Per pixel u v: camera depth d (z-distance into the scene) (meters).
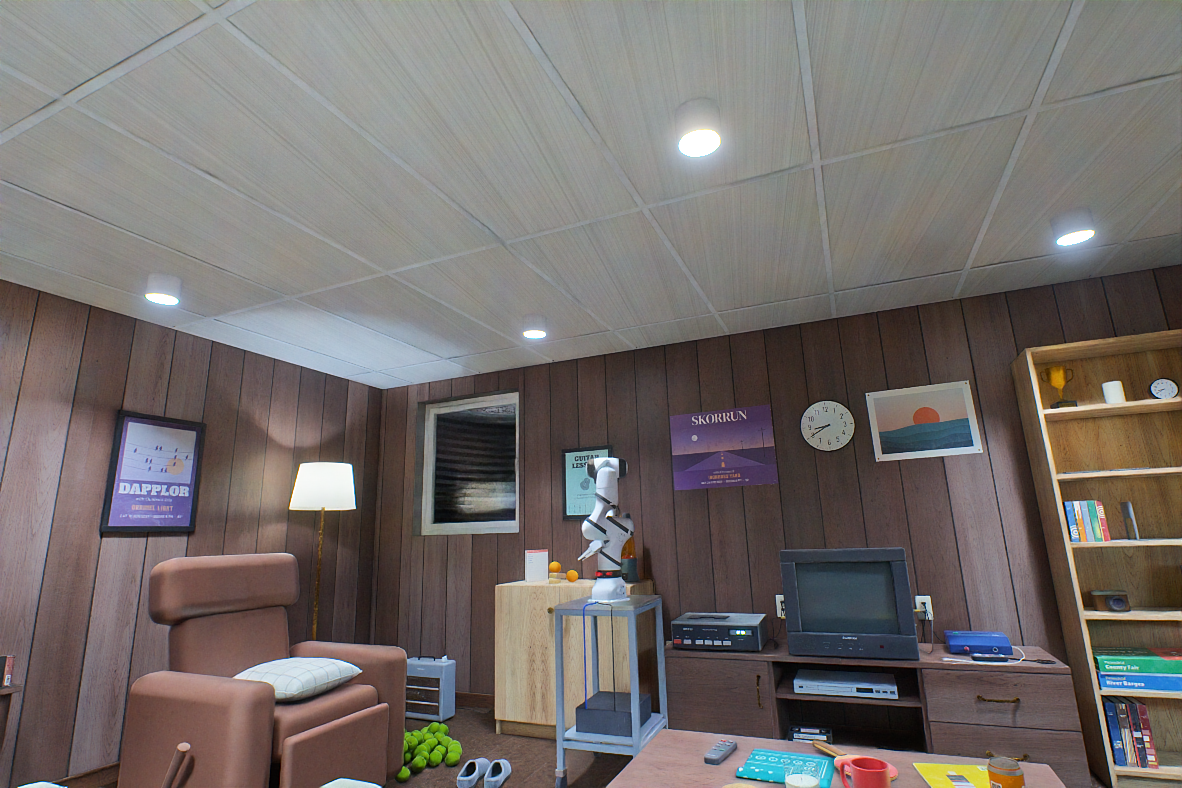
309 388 4.032
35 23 1.322
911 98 1.659
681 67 1.526
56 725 2.551
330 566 4.011
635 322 3.381
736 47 1.466
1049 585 2.753
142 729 2.109
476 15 1.351
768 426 3.422
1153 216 2.346
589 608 2.612
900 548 2.598
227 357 3.509
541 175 1.968
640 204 2.158
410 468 4.410
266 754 2.010
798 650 2.674
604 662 3.090
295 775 2.053
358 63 1.476
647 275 2.765
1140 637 2.559
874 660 2.552
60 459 2.689
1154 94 1.660
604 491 2.898
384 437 4.575
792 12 1.370
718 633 2.857
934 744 2.405
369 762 2.357
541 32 1.405
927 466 3.058
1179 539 2.418
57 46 1.387
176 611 2.362
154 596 2.378
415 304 3.021
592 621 3.032
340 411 4.259
